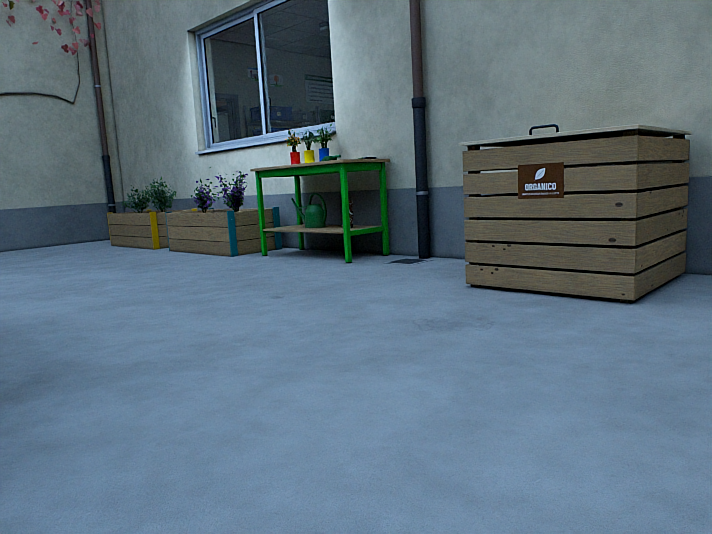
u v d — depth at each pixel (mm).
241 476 1186
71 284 4032
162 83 6968
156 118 7211
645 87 3150
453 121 4083
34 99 7320
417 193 4270
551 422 1360
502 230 2892
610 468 1132
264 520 1023
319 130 4764
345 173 4214
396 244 4646
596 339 2010
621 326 2157
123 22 7463
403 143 4439
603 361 1773
